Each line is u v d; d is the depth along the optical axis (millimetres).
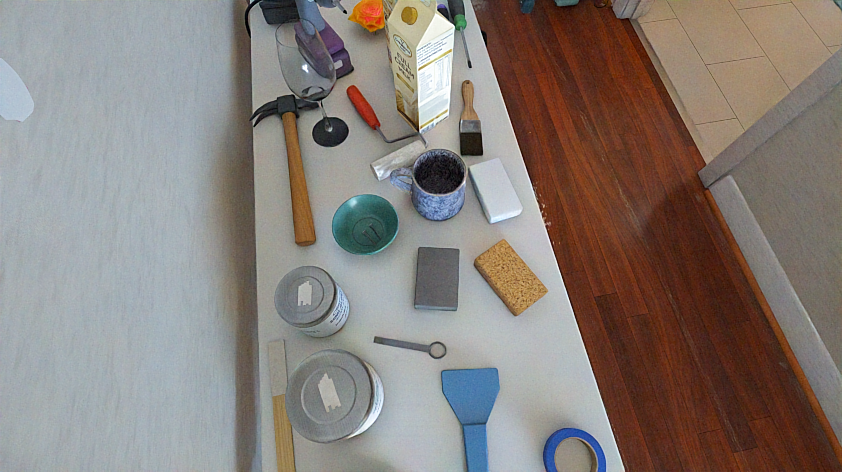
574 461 566
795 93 1170
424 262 655
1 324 284
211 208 645
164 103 557
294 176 718
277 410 590
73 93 390
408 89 693
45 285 324
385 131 784
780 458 1215
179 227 540
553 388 603
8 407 278
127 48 492
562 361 618
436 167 708
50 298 326
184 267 535
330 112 803
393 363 618
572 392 601
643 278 1435
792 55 1837
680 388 1294
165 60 580
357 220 702
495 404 595
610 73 1800
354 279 670
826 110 1108
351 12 910
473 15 905
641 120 1700
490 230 703
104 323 379
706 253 1470
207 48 741
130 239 437
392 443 576
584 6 1964
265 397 600
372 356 622
